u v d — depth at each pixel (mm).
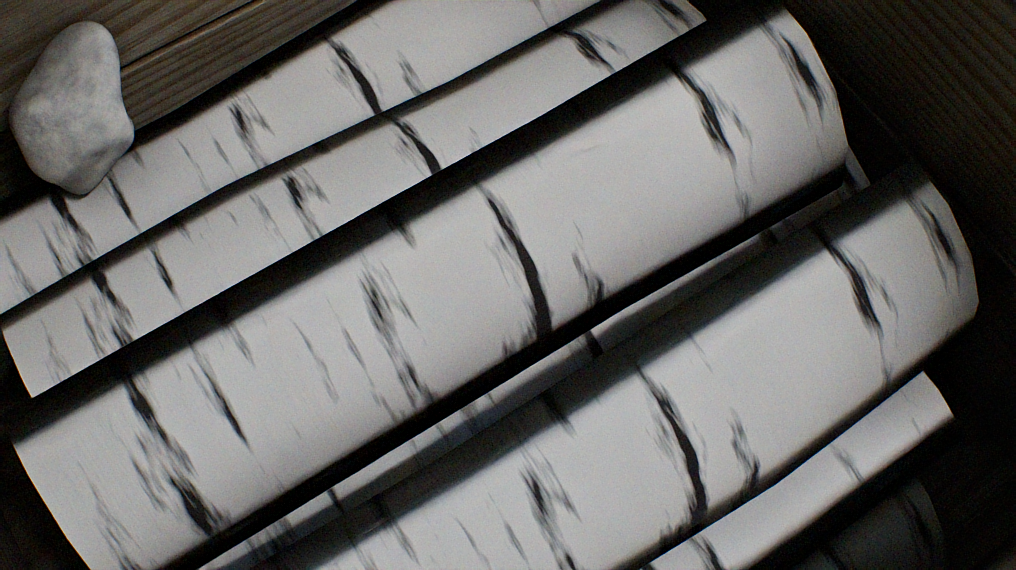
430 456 494
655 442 455
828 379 477
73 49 510
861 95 571
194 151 560
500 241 464
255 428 437
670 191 483
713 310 466
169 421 428
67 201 545
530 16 596
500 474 444
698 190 489
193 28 578
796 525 496
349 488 484
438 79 580
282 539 476
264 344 439
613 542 459
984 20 461
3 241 534
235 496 443
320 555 428
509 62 575
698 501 470
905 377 512
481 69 578
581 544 453
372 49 580
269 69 583
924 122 532
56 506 416
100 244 538
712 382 459
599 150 475
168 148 560
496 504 441
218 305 443
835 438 507
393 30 584
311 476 460
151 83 593
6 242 534
